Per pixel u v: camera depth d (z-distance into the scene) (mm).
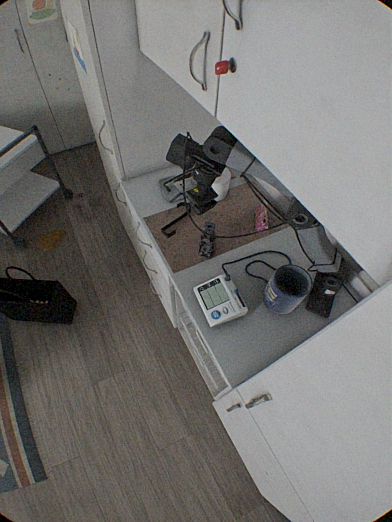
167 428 1420
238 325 826
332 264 735
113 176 1376
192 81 579
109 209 2244
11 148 1623
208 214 1059
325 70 294
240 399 742
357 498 317
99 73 780
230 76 456
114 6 644
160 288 1454
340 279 763
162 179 1151
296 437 451
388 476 239
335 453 336
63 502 1199
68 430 1394
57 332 1688
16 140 1633
